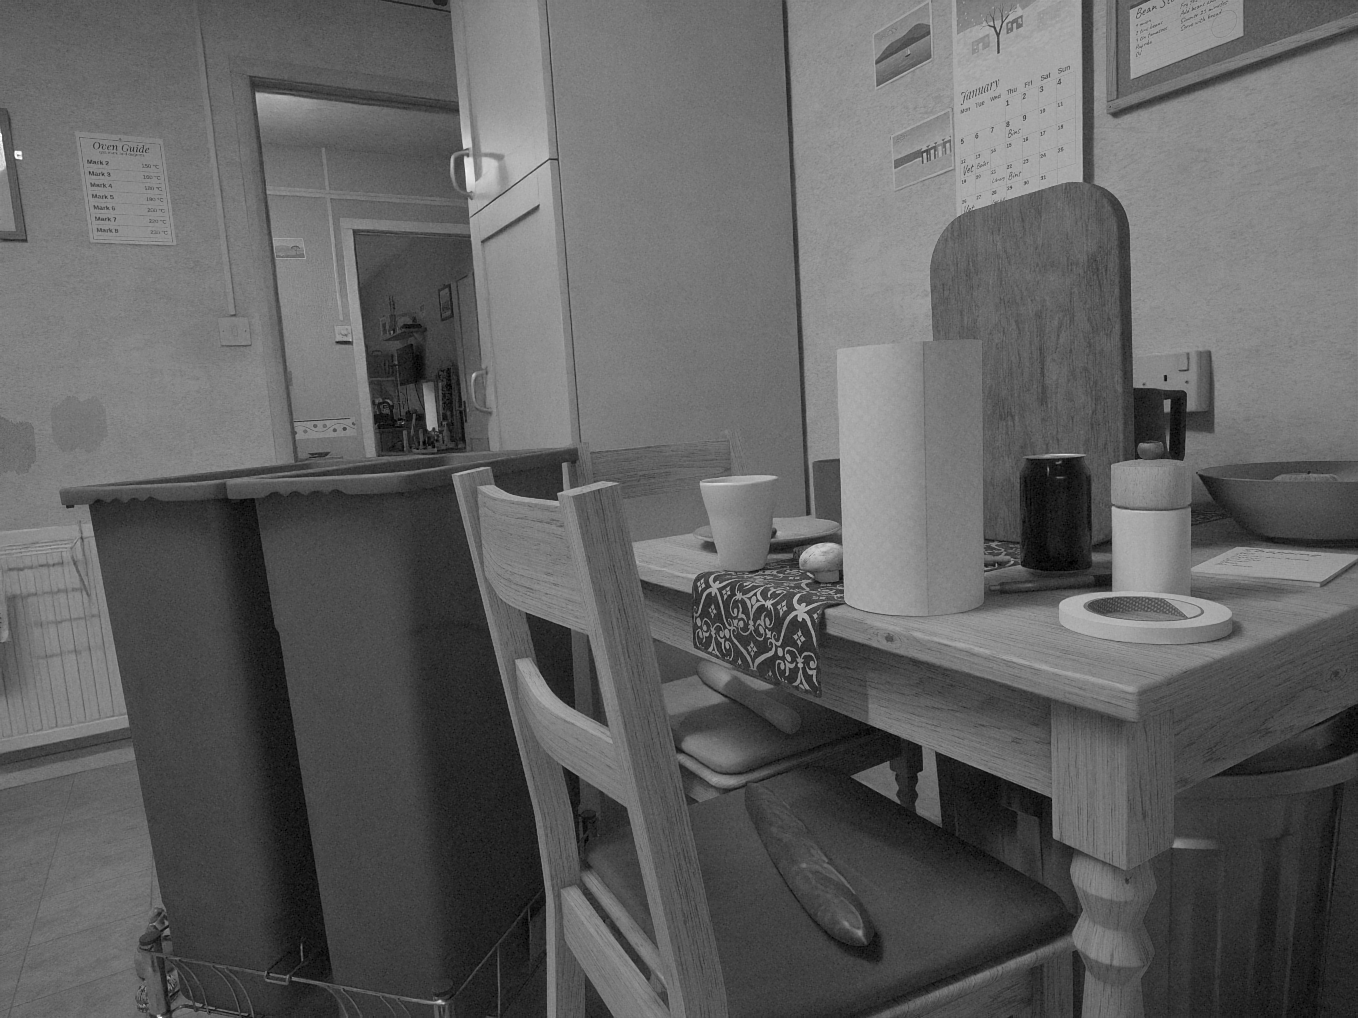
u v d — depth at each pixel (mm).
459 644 1110
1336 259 1052
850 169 1745
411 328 7002
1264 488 886
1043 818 918
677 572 998
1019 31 1355
